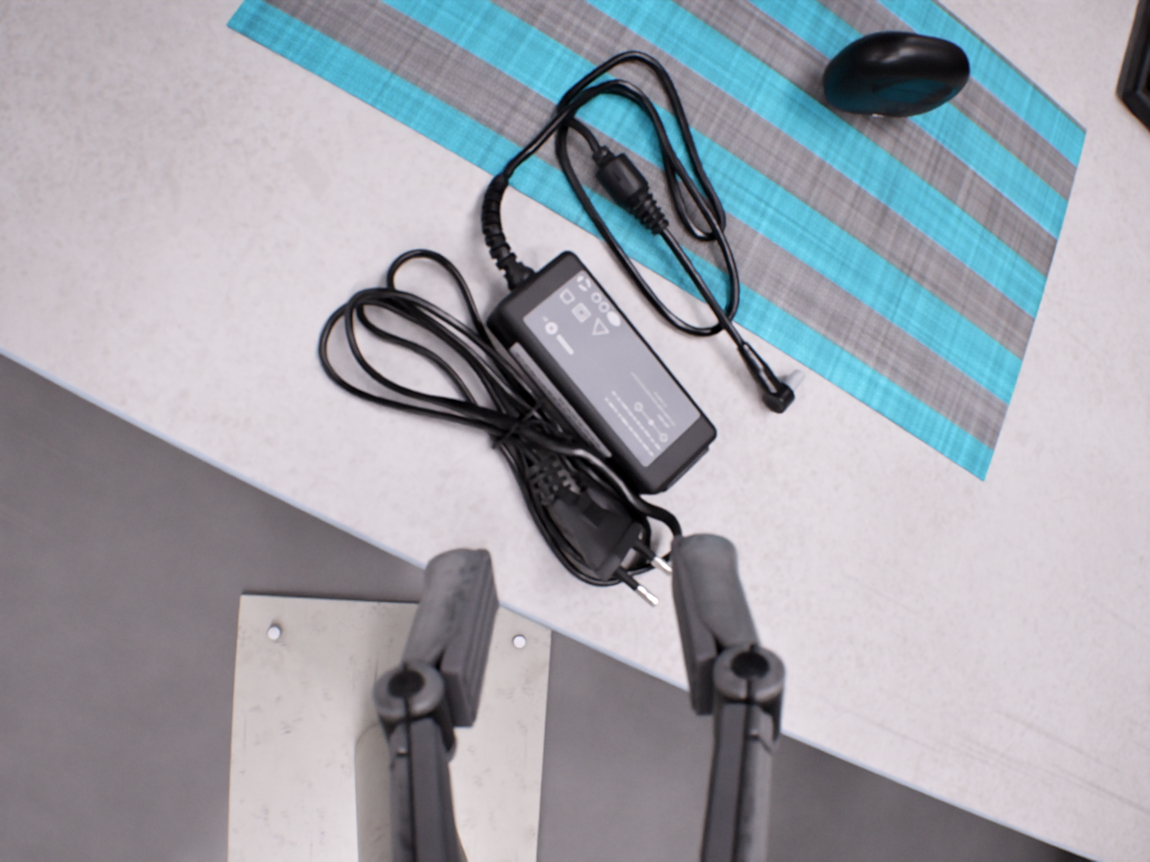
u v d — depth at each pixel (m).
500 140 0.273
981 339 0.332
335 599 1.083
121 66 0.237
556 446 0.256
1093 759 0.341
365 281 0.257
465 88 0.270
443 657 0.134
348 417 0.253
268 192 0.249
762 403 0.298
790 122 0.310
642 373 0.257
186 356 0.239
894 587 0.311
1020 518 0.334
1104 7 0.383
